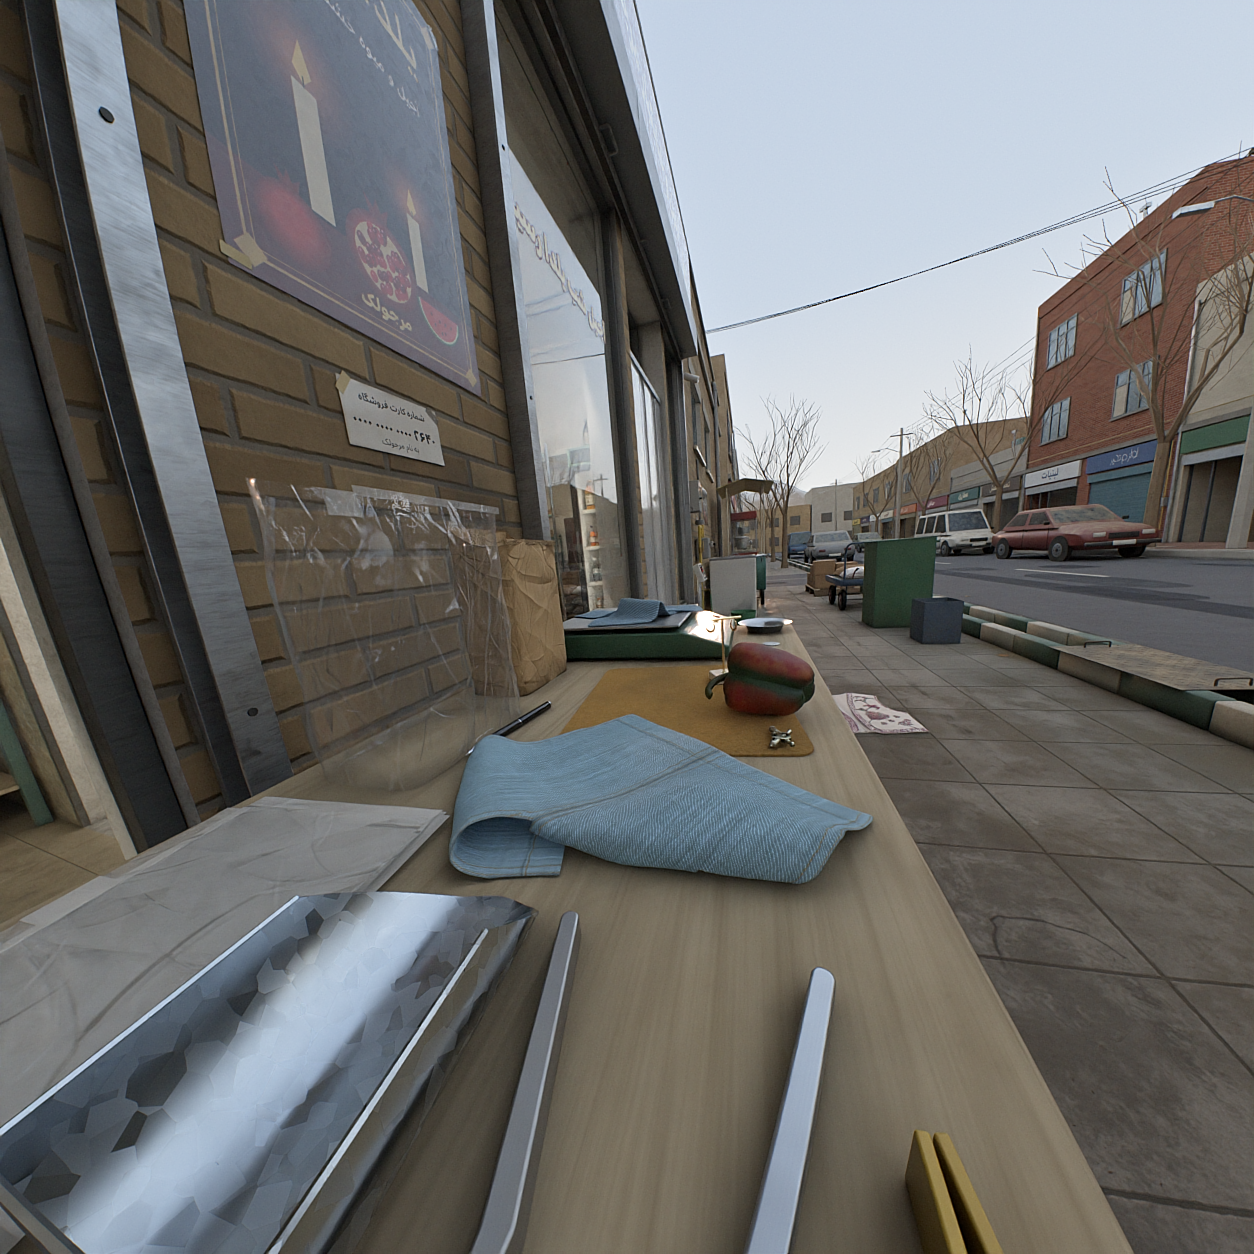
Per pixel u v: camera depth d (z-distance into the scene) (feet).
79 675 1.189
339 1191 0.255
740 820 0.733
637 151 5.405
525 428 3.307
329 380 1.876
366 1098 0.427
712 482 22.853
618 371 6.728
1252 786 4.280
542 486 3.478
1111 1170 1.771
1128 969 2.671
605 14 3.914
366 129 2.027
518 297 3.132
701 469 17.927
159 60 1.239
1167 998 2.454
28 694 5.176
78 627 1.179
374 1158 0.282
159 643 1.298
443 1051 0.361
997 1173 0.330
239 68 1.465
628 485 7.115
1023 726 6.310
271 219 1.611
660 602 2.373
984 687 8.048
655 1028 0.484
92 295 1.112
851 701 7.943
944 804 4.689
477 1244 0.297
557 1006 0.481
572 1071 0.446
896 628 13.982
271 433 1.637
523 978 0.561
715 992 0.520
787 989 0.515
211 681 1.405
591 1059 0.457
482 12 2.686
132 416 1.208
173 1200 0.332
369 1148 0.280
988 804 4.598
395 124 2.207
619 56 4.386
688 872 0.732
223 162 1.438
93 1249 0.288
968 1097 0.386
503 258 3.047
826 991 0.469
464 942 0.621
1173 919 2.965
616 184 5.700
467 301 2.839
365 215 2.040
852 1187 0.336
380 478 2.152
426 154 2.443
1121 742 5.527
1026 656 9.541
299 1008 0.487
